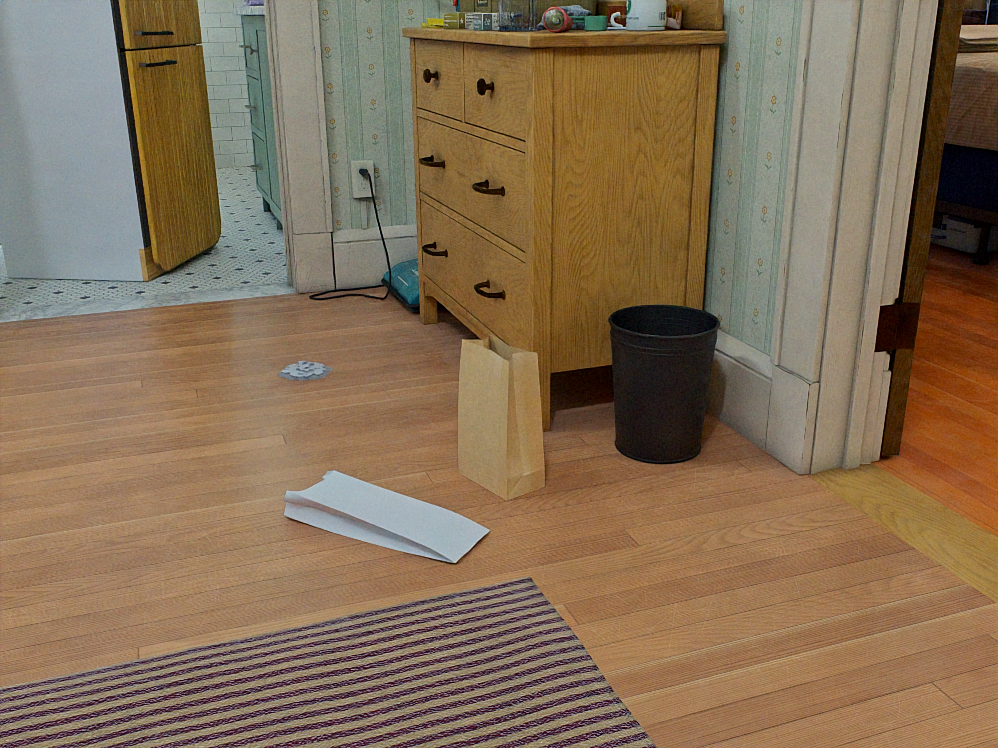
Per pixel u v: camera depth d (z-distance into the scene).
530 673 1.328
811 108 1.736
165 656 1.365
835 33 1.654
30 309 2.988
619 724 1.228
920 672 1.336
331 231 3.113
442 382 2.390
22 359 2.572
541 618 1.443
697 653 1.379
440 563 1.609
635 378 1.900
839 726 1.237
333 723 1.241
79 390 2.358
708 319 1.976
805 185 1.779
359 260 3.179
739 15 1.931
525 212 1.967
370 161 3.073
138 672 1.332
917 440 2.049
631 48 1.898
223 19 5.451
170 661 1.354
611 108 1.924
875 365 1.868
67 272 3.322
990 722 1.242
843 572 1.574
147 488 1.870
